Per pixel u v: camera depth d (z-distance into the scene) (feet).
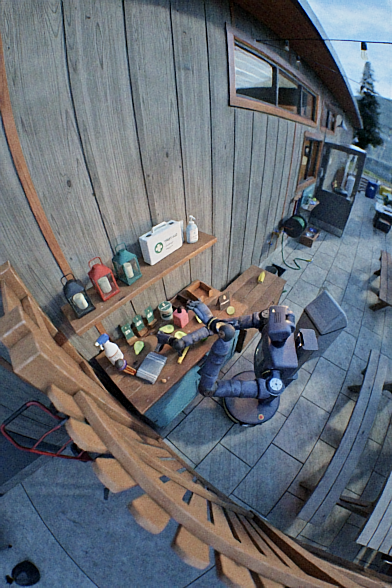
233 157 4.762
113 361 4.081
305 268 10.919
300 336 3.188
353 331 7.645
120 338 4.724
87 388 1.988
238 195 5.825
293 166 7.986
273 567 0.571
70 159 2.246
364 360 6.588
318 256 11.745
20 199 2.012
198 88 2.875
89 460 4.543
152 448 3.235
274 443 5.107
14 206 1.992
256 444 5.163
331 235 13.762
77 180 2.500
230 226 6.345
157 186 3.634
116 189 3.060
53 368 1.472
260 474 4.485
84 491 4.093
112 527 3.334
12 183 1.818
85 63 1.432
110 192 3.010
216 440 5.378
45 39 0.795
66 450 5.007
